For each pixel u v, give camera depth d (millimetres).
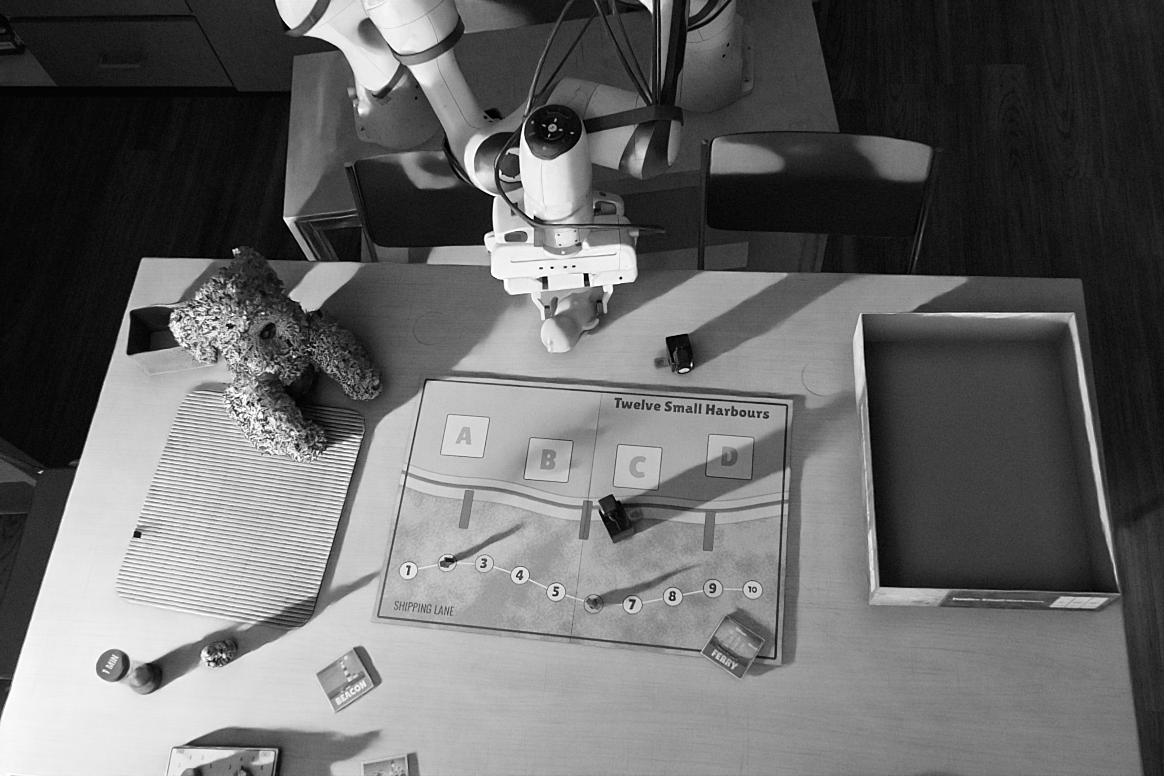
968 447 1495
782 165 1761
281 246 2695
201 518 1571
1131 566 2138
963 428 1508
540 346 1638
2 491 2308
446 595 1483
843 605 1422
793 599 1433
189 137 2881
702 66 1876
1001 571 1417
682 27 1296
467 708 1417
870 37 2781
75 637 1517
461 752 1393
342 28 1729
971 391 1530
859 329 1518
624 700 1400
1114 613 1381
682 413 1563
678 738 1372
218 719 1445
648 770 1359
